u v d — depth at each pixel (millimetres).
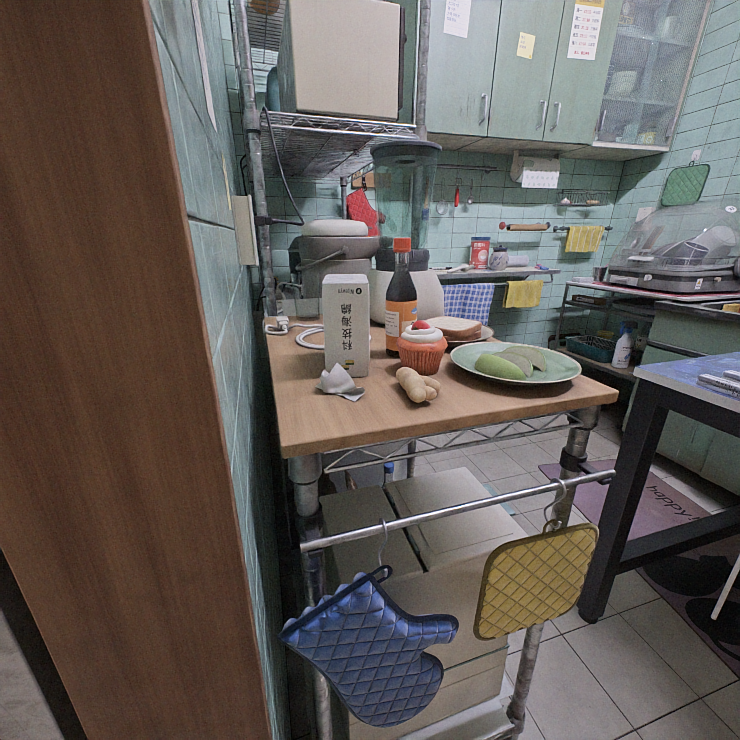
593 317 2491
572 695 871
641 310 1812
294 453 358
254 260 690
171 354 193
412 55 1432
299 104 840
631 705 856
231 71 1492
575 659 942
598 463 1727
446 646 648
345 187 1694
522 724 733
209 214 283
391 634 438
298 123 944
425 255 793
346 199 1736
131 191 164
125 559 225
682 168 1895
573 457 512
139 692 264
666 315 1561
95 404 190
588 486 1569
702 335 1445
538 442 1905
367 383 495
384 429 381
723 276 1569
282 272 1813
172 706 279
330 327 485
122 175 162
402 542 606
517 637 990
